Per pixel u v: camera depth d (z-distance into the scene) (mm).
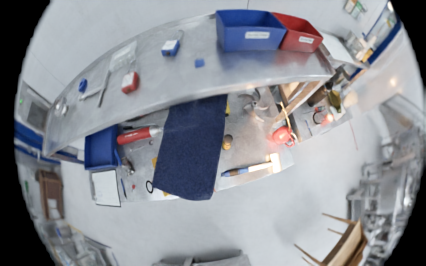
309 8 325
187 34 297
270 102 674
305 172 1434
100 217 1116
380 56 472
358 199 1044
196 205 1323
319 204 1282
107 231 1057
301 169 1448
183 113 607
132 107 228
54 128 205
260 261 1072
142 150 614
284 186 1389
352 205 1062
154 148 619
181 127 632
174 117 620
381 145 1517
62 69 206
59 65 176
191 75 250
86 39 212
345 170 1408
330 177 1393
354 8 189
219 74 251
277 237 1181
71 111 228
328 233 1099
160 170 582
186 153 612
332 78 750
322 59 290
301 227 1199
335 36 411
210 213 1298
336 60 354
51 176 784
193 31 301
